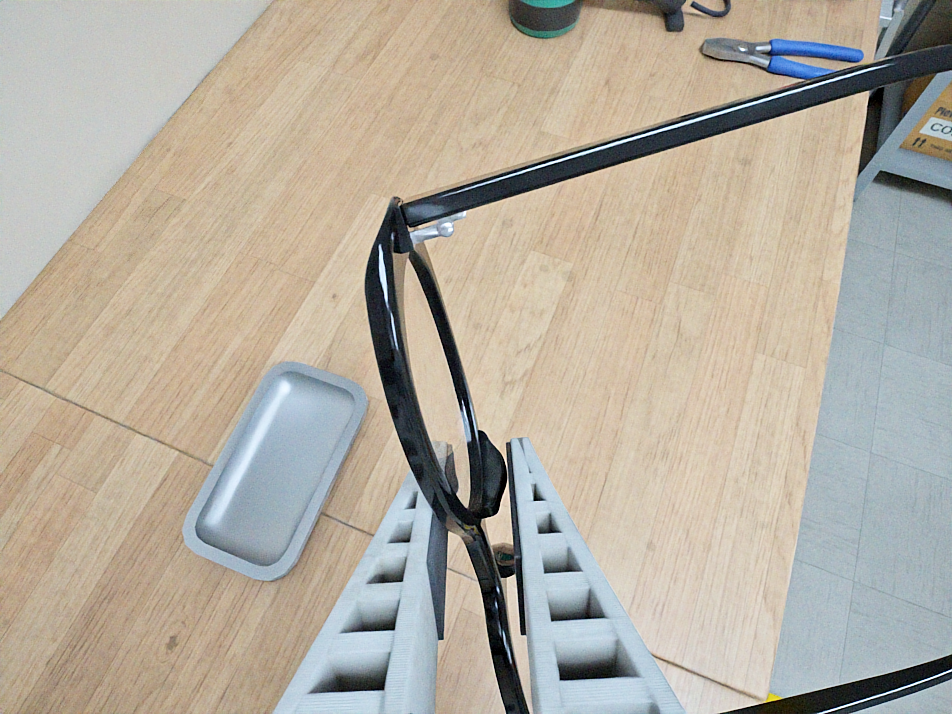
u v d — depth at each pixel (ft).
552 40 2.188
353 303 1.711
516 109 2.035
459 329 1.664
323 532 1.430
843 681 3.798
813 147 1.925
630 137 0.273
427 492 0.309
